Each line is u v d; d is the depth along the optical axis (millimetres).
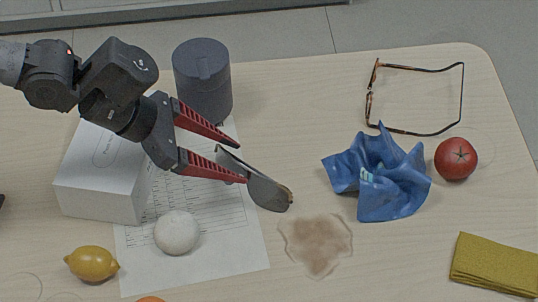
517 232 1181
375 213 1188
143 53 1029
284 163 1270
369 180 1199
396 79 1383
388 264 1150
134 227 1197
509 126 1311
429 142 1292
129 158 1180
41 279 1144
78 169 1168
